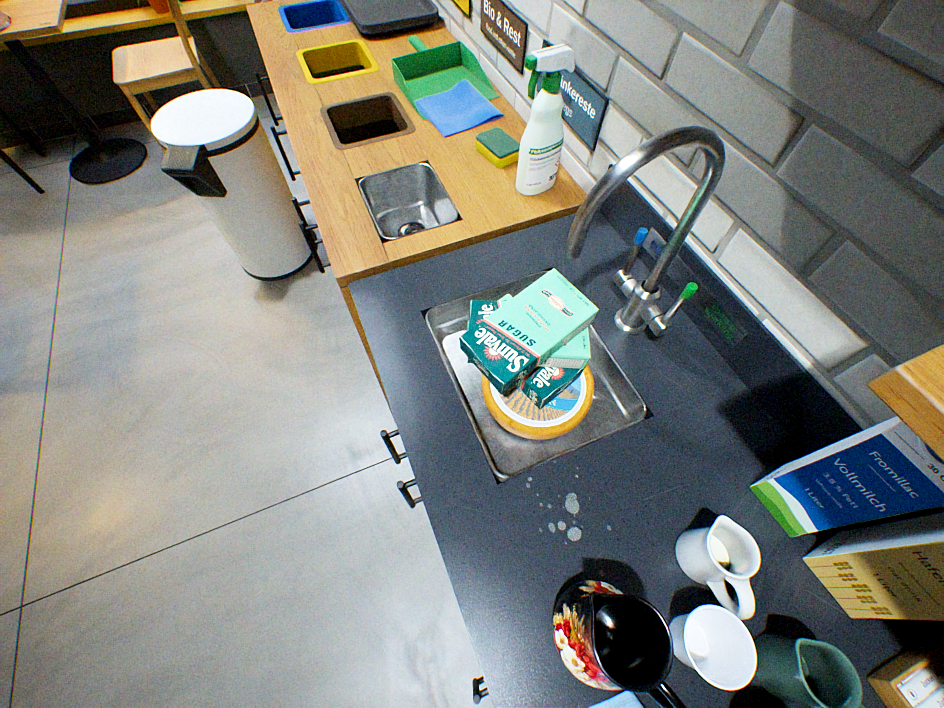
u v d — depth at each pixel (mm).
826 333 525
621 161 402
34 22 1745
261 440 1580
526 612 504
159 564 1364
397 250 809
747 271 600
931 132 377
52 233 2142
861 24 399
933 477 372
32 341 1806
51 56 2270
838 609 506
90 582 1338
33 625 1278
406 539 1404
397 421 629
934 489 371
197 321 1861
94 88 2443
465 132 1009
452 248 833
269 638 1262
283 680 1211
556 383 619
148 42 2237
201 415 1631
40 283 1972
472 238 833
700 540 490
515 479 585
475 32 1135
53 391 1684
